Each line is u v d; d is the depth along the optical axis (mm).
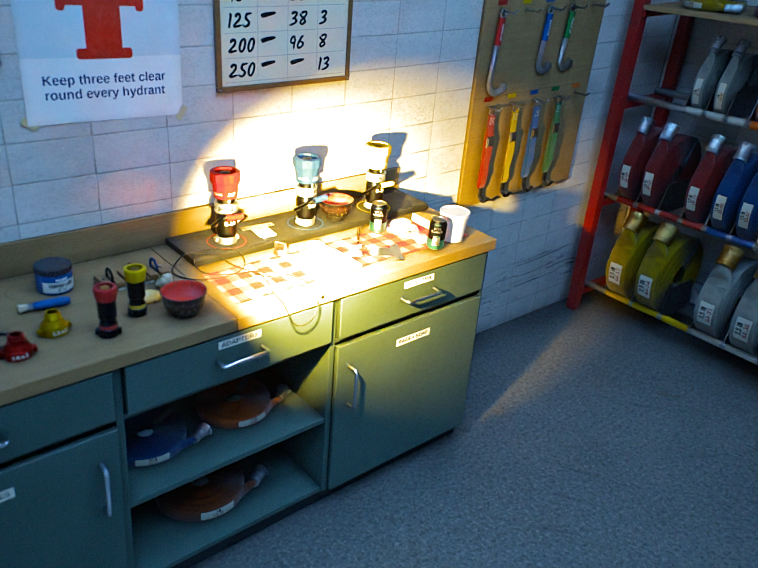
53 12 1974
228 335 2035
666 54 3837
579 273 3941
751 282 3559
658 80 3876
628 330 3885
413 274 2417
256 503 2490
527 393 3322
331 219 2616
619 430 3138
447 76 2935
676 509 2759
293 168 2634
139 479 2157
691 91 3403
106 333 1888
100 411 1874
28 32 1956
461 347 2753
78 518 1961
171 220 2387
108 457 1944
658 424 3196
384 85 2751
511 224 3576
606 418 3204
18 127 2027
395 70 2758
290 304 2128
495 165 3297
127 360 1860
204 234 2439
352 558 2443
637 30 3410
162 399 1979
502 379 3404
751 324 3344
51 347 1849
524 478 2834
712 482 2904
